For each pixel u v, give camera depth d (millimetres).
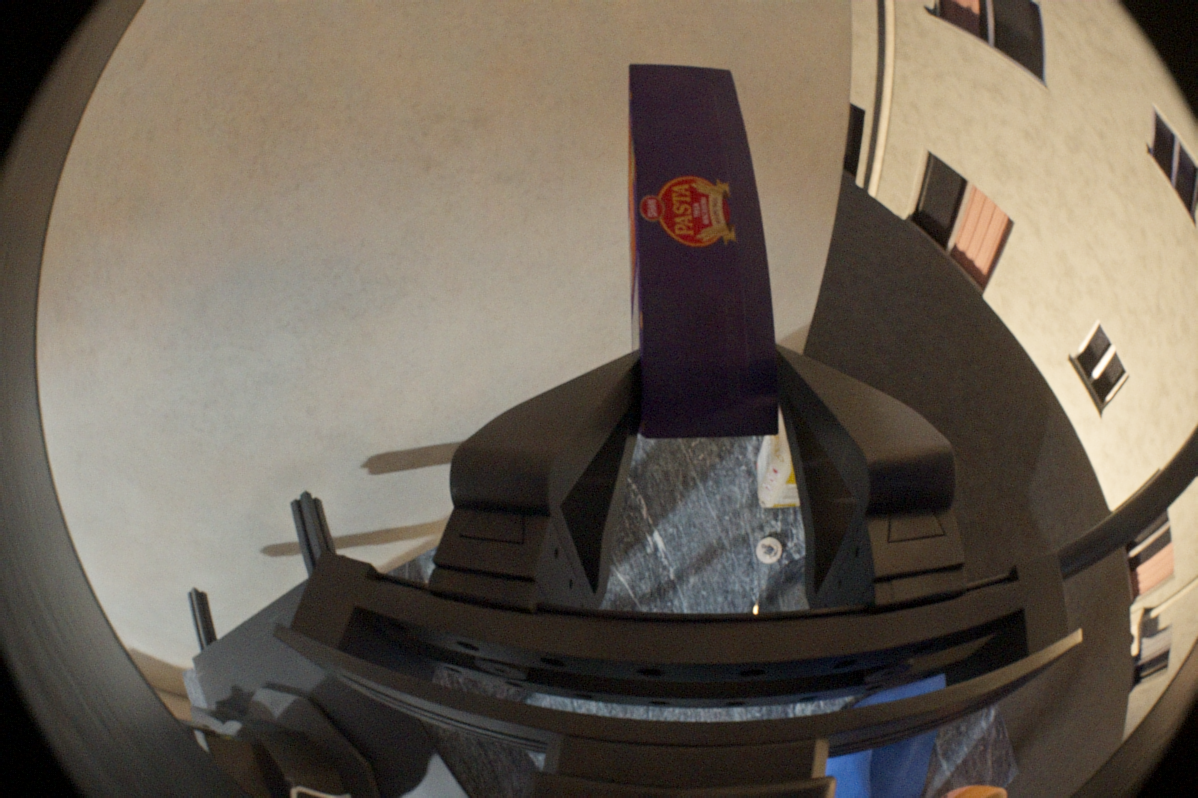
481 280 371
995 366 1237
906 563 58
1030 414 1111
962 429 1160
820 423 92
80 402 145
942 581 54
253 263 237
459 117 248
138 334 186
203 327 238
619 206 377
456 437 513
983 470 1076
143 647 421
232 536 417
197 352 247
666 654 58
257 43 110
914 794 177
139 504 274
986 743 179
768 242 506
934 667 61
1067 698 463
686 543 354
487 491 79
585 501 115
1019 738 514
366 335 349
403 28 171
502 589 69
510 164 299
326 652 51
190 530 360
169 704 617
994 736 179
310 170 217
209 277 216
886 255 1561
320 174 224
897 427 73
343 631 64
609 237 400
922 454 64
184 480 313
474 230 330
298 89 163
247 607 550
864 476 67
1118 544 60
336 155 221
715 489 372
